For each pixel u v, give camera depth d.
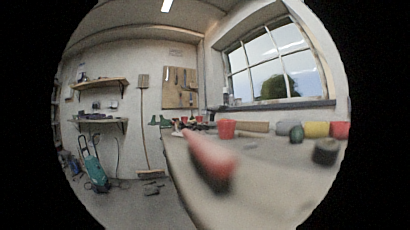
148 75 1.141
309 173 0.062
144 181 0.996
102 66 0.764
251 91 0.878
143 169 1.072
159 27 0.907
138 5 0.397
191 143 0.196
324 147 0.055
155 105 1.224
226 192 0.114
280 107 0.449
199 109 1.514
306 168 0.082
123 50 0.929
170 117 1.322
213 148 0.142
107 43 0.723
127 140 1.006
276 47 0.524
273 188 0.090
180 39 1.361
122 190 0.626
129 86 1.039
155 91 1.225
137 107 1.101
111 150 0.854
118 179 0.806
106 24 0.364
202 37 1.249
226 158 0.106
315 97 0.290
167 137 0.523
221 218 0.063
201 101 1.444
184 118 1.238
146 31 0.961
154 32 1.044
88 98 0.661
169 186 1.002
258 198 0.083
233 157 0.107
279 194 0.070
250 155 0.247
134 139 1.059
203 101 1.387
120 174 0.862
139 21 0.695
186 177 0.170
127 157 0.975
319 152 0.067
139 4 0.388
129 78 1.033
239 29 0.731
